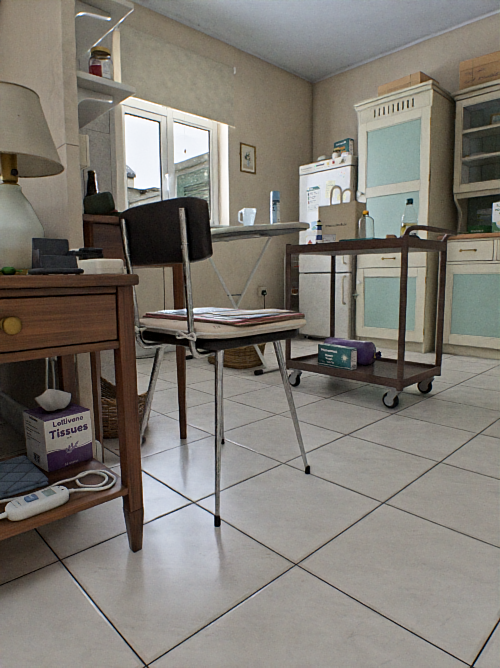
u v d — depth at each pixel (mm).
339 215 2272
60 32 1095
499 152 3018
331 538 982
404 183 3253
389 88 3433
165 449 1508
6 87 864
